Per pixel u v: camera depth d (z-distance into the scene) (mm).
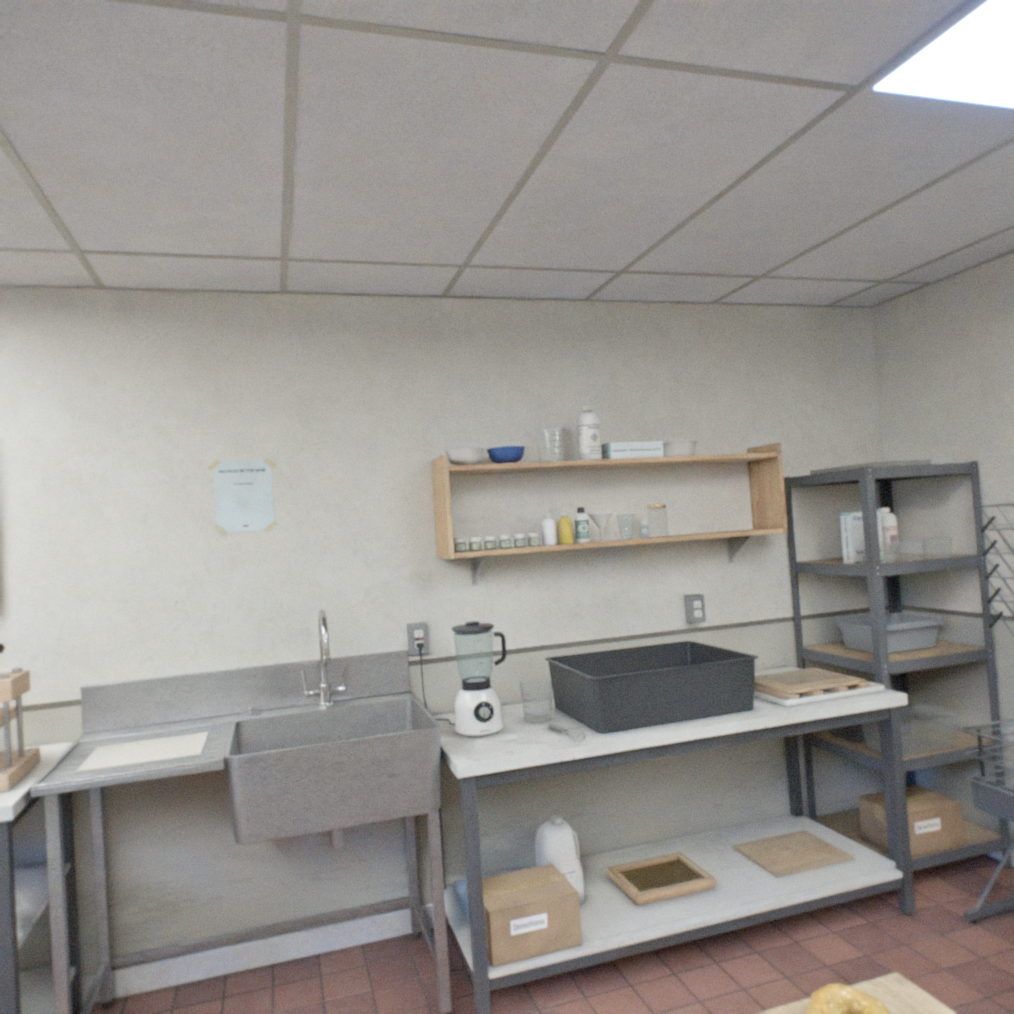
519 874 2593
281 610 2823
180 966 2658
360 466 2931
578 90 1658
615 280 2989
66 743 2564
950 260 3020
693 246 2672
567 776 3116
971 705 3259
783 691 2802
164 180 1937
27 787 2100
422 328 3026
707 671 2640
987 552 2732
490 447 3085
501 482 3092
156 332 2742
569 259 2716
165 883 2669
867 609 3583
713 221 2454
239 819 2202
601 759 2465
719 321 3422
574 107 1719
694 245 2663
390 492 2960
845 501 3575
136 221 2168
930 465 3076
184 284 2709
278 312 2869
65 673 2610
